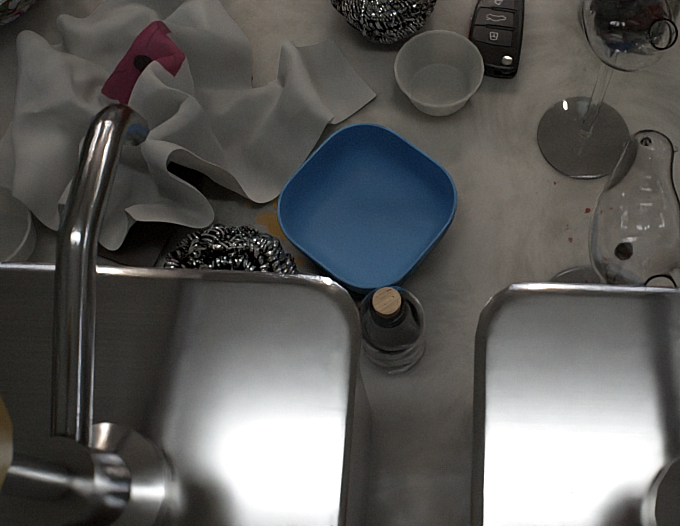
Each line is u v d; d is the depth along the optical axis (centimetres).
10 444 19.4
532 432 31.3
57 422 26.6
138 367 32.1
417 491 51.0
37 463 24.0
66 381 26.6
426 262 56.4
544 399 31.8
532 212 57.8
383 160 57.7
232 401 31.6
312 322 32.8
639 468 30.9
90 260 27.0
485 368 32.2
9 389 31.7
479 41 61.1
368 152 57.5
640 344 32.6
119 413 31.4
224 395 31.7
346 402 31.7
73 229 26.8
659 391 31.9
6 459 19.1
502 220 57.6
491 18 61.8
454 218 57.6
